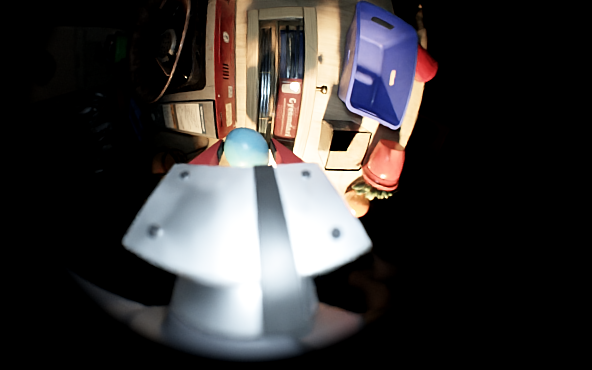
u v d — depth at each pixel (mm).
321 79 189
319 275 1074
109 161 1600
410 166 514
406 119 120
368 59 128
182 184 54
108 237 642
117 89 484
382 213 304
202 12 133
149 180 2806
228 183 56
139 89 205
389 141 138
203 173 63
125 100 564
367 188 155
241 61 233
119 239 821
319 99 205
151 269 1121
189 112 220
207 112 203
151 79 214
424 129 355
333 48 154
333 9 115
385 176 120
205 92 194
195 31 141
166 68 141
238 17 190
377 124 164
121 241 842
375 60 121
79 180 806
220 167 68
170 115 249
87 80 398
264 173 61
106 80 598
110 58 262
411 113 108
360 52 131
